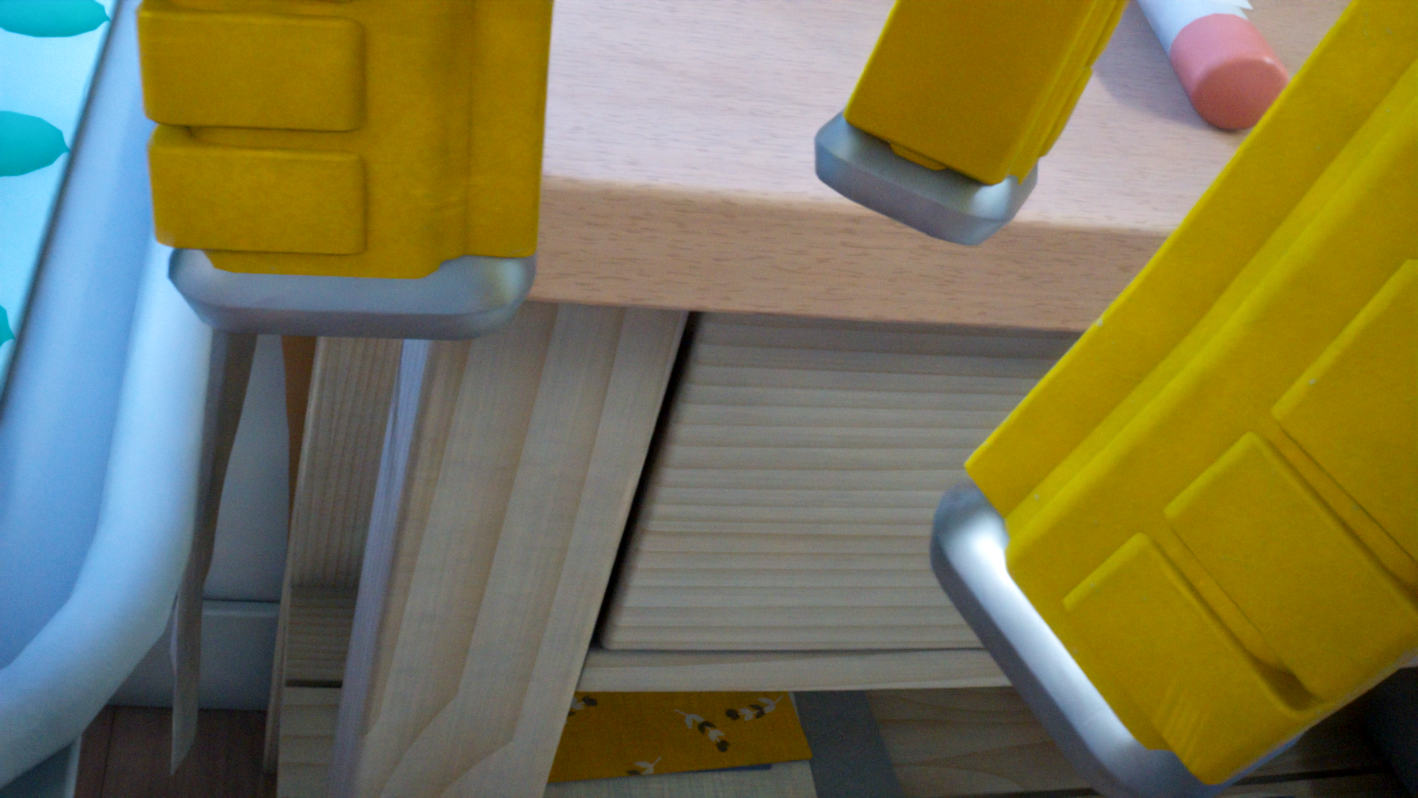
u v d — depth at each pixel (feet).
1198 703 0.229
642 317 0.986
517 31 0.275
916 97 0.389
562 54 0.997
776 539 1.120
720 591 1.138
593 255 0.875
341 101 0.273
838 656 1.216
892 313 0.935
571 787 2.711
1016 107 0.381
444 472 1.023
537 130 0.287
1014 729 3.104
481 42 0.276
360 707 1.141
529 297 0.883
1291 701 0.219
